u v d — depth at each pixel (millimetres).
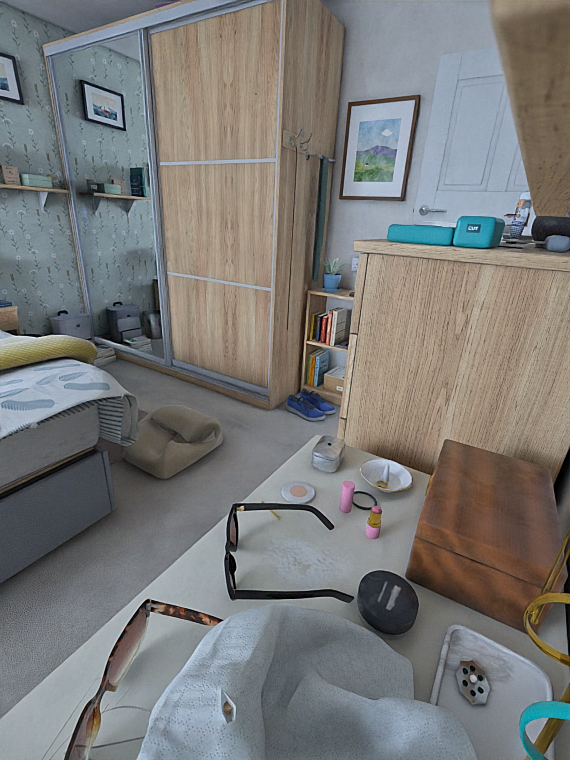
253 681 291
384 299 751
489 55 1782
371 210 2377
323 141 2236
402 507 609
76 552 1398
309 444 766
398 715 316
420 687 372
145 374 2967
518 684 372
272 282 2244
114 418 1357
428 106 2051
